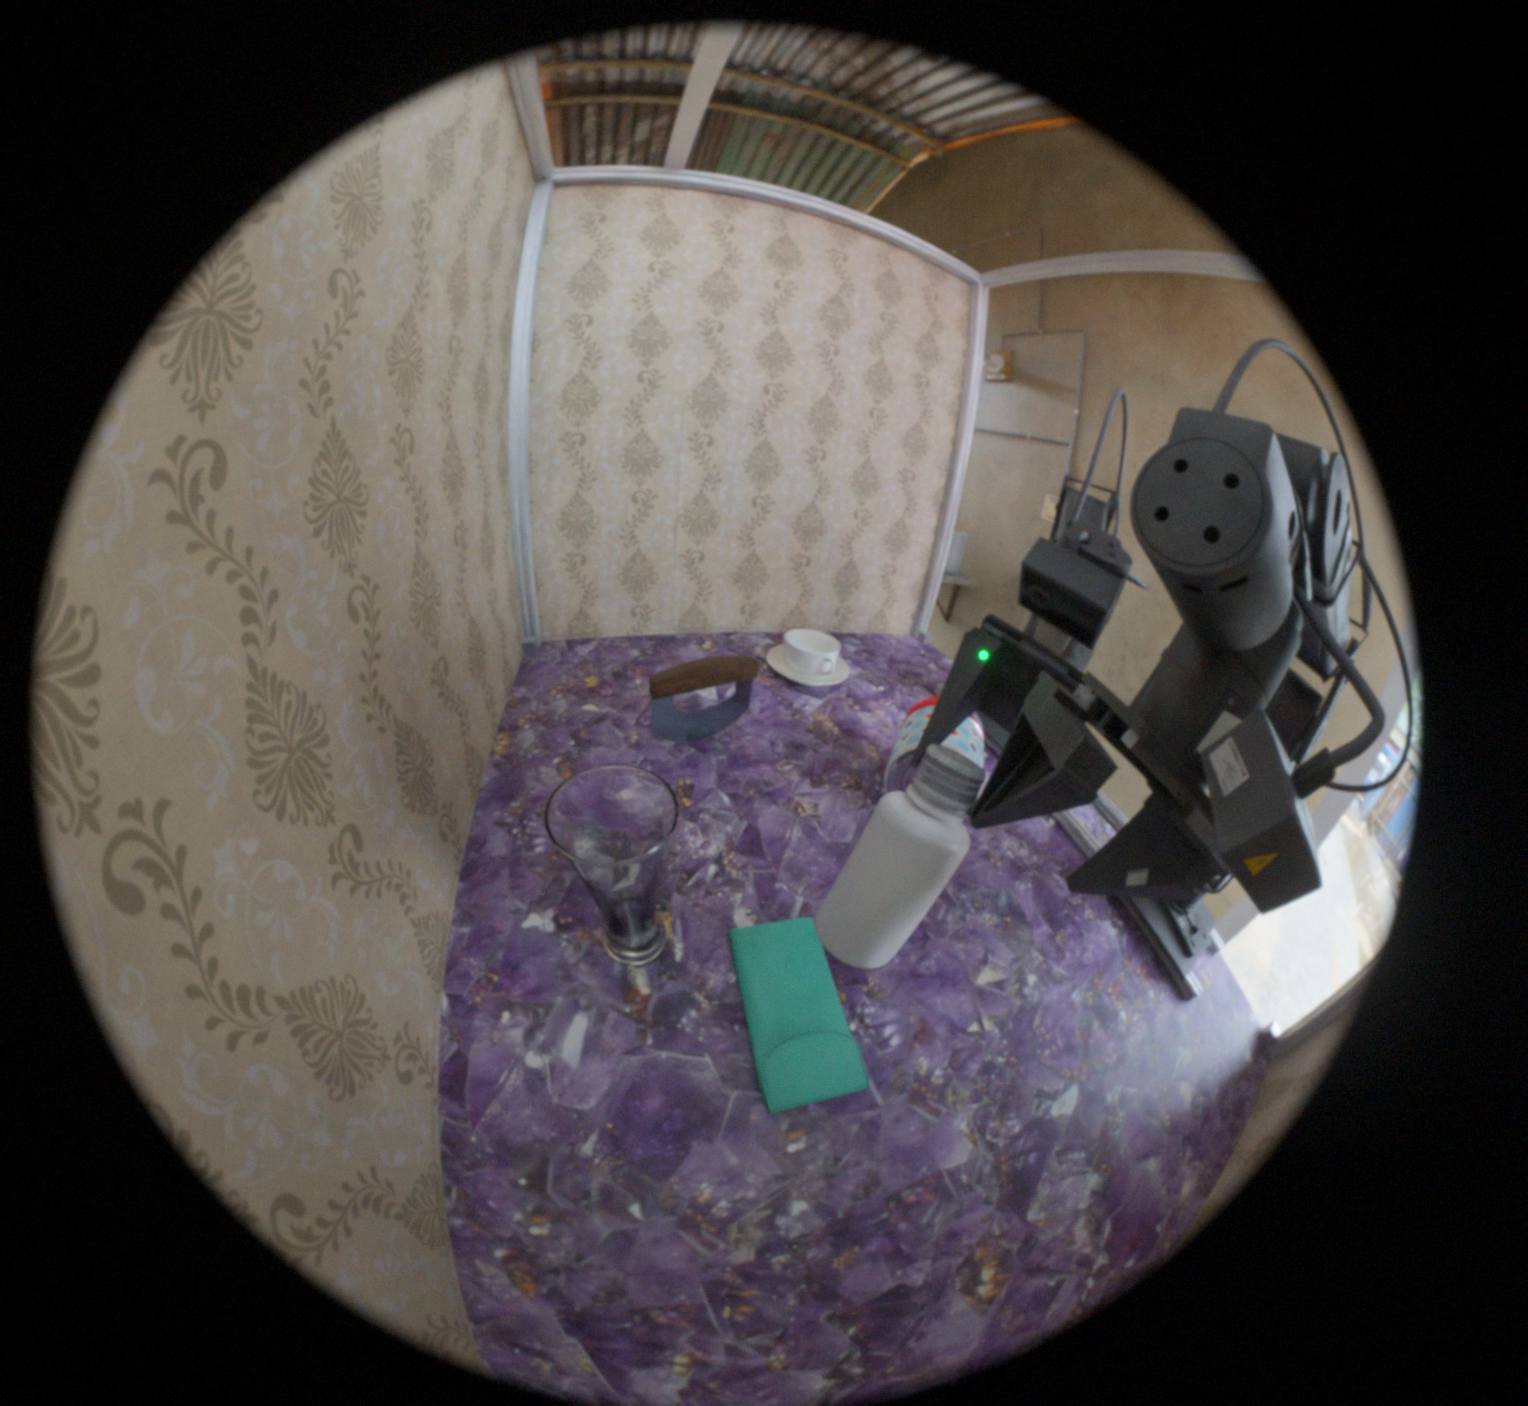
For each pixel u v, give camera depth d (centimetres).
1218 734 8.4
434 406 26.5
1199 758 9.5
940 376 62.7
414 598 30.1
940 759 23.2
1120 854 16.3
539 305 42.0
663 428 62.5
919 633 99.4
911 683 79.6
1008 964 31.5
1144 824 15.3
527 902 35.2
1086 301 38.6
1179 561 6.8
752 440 67.2
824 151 55.1
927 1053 25.2
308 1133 5.3
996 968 31.4
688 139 18.3
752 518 76.9
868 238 40.9
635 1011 28.3
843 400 64.7
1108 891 16.1
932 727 25.5
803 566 85.5
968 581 110.6
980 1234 9.7
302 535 13.7
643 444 63.5
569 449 60.6
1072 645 23.8
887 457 73.6
